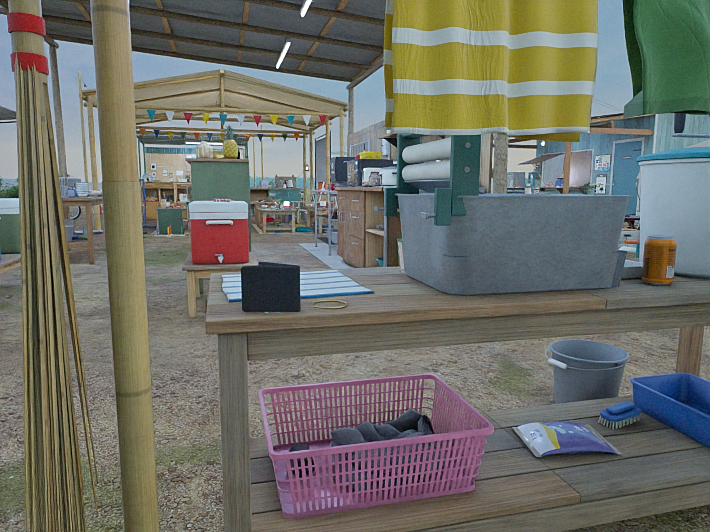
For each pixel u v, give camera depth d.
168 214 9.611
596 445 1.416
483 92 0.757
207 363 2.634
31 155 0.587
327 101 9.625
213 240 3.558
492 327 1.100
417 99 0.737
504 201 1.112
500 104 0.758
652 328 1.207
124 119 0.616
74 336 0.694
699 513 1.436
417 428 1.472
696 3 0.799
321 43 6.493
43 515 0.610
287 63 7.639
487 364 2.640
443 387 1.476
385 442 1.137
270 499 1.208
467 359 2.715
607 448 1.415
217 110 9.247
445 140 1.144
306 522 1.126
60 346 0.620
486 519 1.172
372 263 5.166
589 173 15.021
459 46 0.732
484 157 3.932
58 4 5.867
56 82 7.046
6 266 3.773
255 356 0.982
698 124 13.080
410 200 1.299
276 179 14.252
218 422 1.975
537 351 2.855
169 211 9.595
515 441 1.491
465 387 2.334
